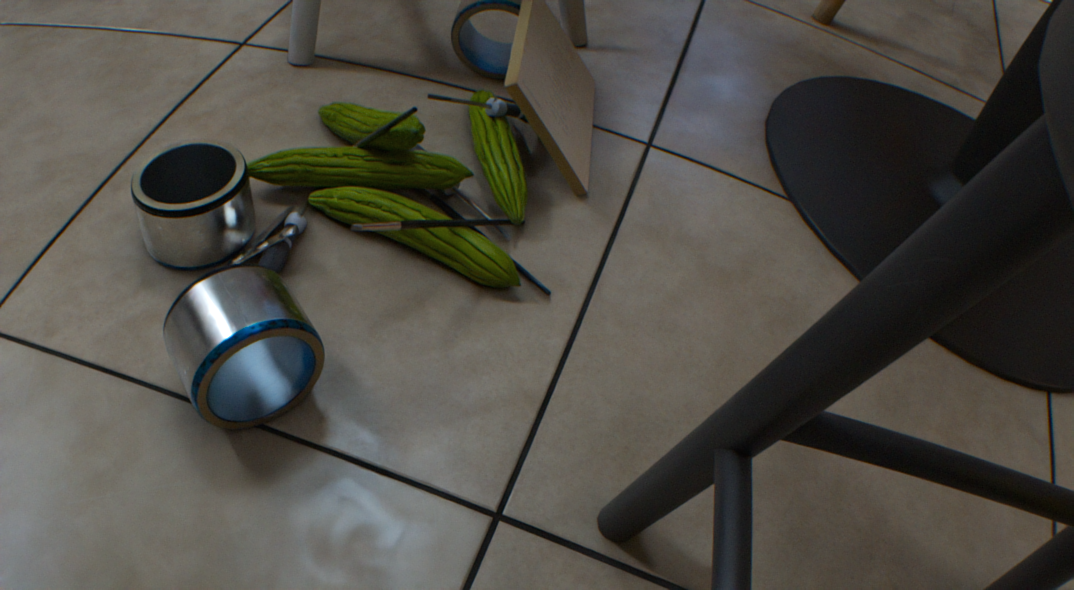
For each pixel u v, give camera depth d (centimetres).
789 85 80.1
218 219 62.5
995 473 36.1
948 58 86.9
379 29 82.3
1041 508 36.0
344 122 69.2
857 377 30.4
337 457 59.3
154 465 59.1
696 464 42.9
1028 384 61.9
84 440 60.1
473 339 63.2
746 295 65.4
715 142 74.2
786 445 59.3
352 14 84.0
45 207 71.1
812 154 72.7
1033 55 53.5
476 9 70.4
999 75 86.1
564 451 59.0
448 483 58.1
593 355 62.5
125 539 56.8
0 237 69.8
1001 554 55.4
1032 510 36.4
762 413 36.2
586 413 60.3
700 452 42.0
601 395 61.0
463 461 58.8
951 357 63.4
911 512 56.9
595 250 67.2
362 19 83.4
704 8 87.1
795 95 77.7
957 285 23.1
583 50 80.8
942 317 24.9
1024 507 36.4
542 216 68.9
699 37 83.5
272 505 57.6
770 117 75.5
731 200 70.5
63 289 66.5
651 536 56.3
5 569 56.0
